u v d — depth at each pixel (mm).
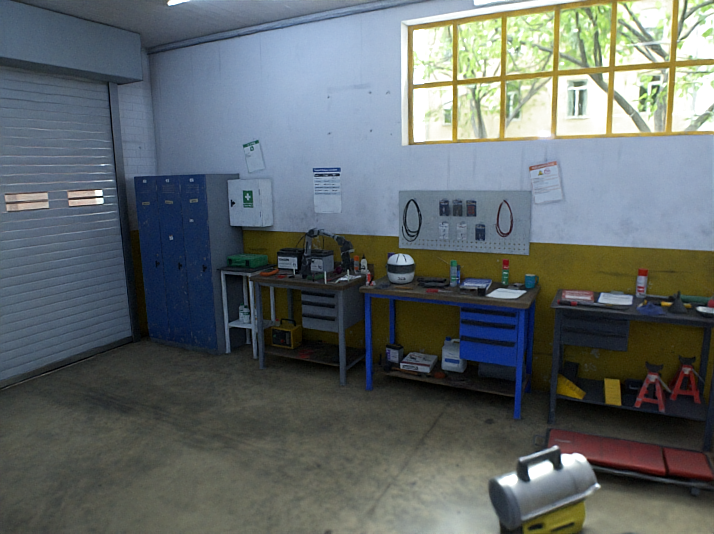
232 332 5136
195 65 5104
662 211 3414
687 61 3314
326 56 4403
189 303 5008
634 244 3532
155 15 4283
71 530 2470
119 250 5166
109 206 5023
